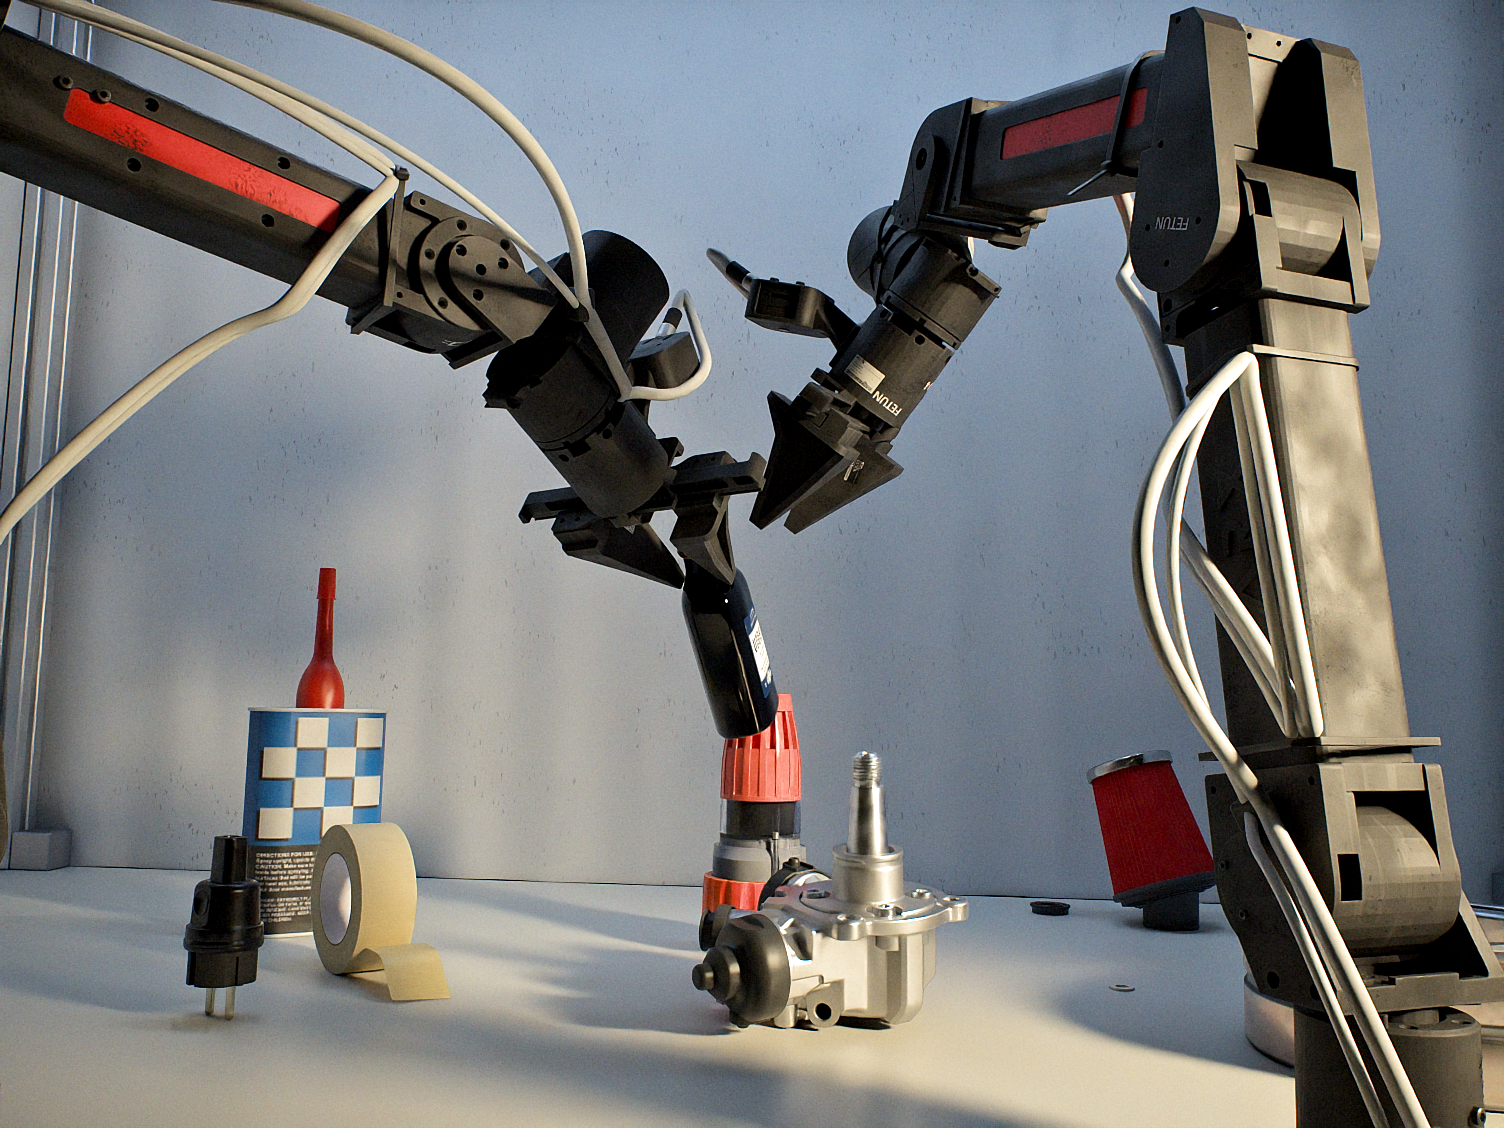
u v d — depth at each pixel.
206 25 1.381
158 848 1.288
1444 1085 0.441
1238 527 0.517
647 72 1.340
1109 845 1.090
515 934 0.979
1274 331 0.515
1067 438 1.270
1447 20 1.286
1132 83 0.598
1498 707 1.212
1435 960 0.489
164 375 0.599
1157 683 1.236
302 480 1.318
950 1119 0.569
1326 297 0.524
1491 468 1.237
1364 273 0.534
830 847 1.240
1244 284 0.520
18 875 1.220
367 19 1.369
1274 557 0.477
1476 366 1.248
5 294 1.303
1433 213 1.267
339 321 1.335
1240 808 0.489
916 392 0.801
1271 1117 0.582
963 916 0.729
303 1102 0.573
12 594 1.291
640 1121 0.558
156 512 1.329
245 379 1.336
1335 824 0.463
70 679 1.311
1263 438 0.491
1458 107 1.276
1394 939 0.474
